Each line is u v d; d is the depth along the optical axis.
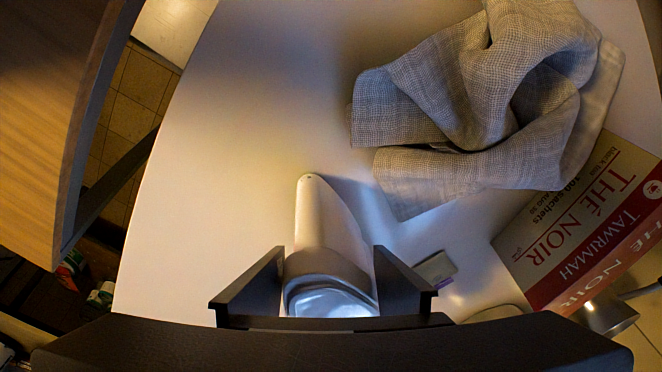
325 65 0.137
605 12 0.118
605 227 0.138
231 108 0.146
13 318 0.593
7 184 0.176
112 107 0.977
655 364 0.209
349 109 0.146
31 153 0.163
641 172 0.124
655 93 0.149
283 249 0.130
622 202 0.131
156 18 0.621
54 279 1.052
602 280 0.151
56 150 0.164
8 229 0.206
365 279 0.120
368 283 0.120
